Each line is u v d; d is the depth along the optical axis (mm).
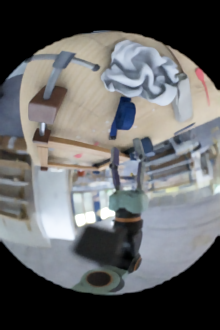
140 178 105
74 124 227
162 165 2610
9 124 505
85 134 288
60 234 973
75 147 258
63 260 818
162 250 959
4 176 688
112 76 85
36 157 386
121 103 156
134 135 328
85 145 275
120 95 149
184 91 77
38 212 1002
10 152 820
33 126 174
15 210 679
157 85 92
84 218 5176
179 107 138
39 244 674
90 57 50
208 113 102
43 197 1146
